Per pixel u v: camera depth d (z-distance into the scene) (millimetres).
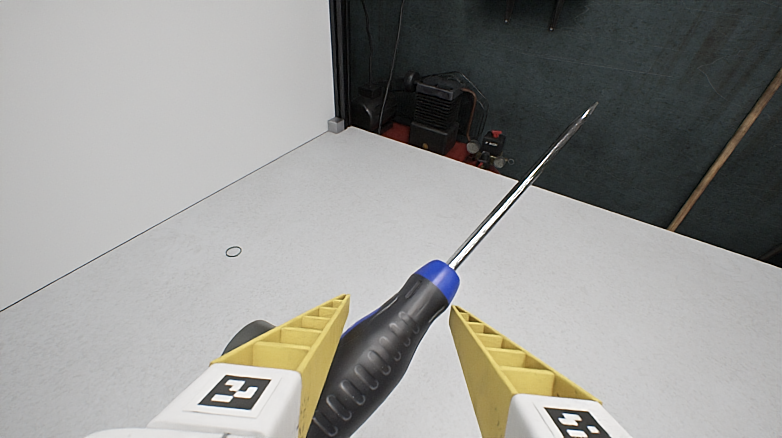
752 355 544
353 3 1584
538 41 1303
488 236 720
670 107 1215
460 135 1696
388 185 840
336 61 934
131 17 507
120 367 454
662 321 583
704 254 730
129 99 545
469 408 448
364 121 1446
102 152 541
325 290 578
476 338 128
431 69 1577
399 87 1714
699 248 744
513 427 83
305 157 913
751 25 1007
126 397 426
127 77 531
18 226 484
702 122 1194
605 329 561
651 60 1168
